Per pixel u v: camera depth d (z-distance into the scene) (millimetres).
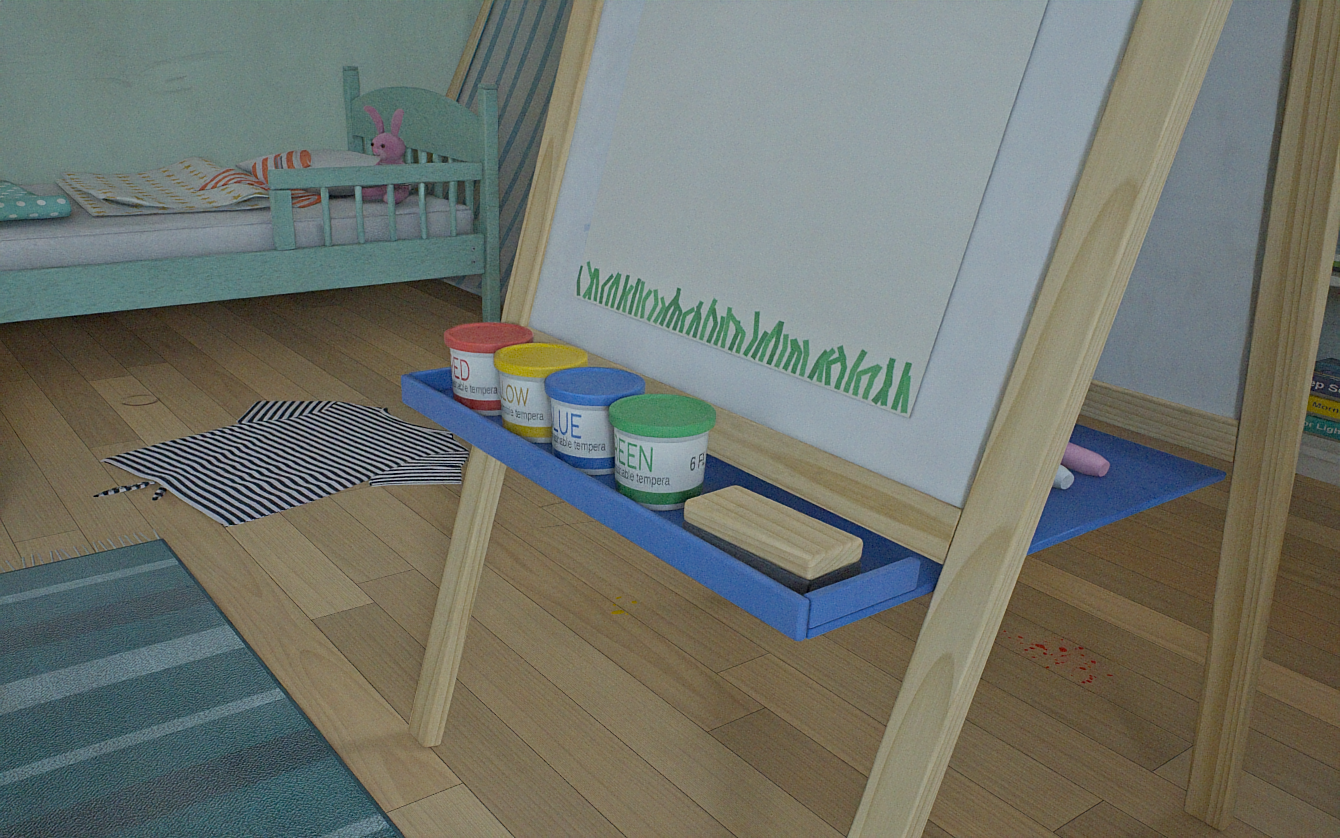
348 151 2860
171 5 2760
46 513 1639
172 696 1211
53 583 1434
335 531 1622
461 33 3229
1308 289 764
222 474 1793
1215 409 871
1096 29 616
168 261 2226
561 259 995
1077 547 1674
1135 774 1158
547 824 1049
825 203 760
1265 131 743
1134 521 1774
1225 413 866
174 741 1137
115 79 2745
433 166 2489
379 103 2920
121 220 2244
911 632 1415
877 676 1315
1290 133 725
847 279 743
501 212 2924
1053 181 633
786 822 1066
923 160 700
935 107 694
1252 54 727
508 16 3109
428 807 1065
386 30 3098
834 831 1057
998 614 659
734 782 1119
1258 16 713
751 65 818
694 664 1323
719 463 854
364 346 2526
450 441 1972
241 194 2405
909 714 690
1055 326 623
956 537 668
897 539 702
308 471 1816
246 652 1300
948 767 1156
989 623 656
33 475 1768
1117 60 607
